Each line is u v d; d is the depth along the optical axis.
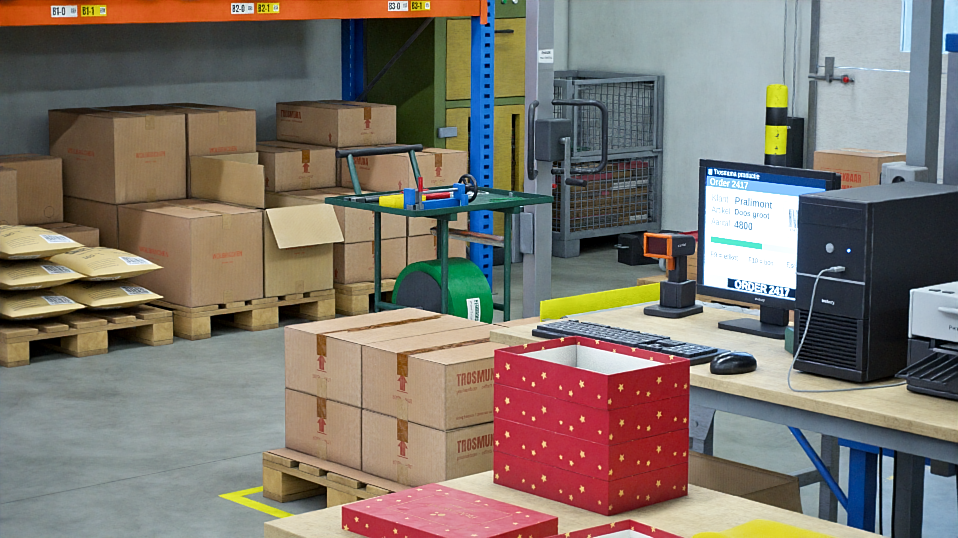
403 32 10.567
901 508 4.422
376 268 7.215
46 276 8.223
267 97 10.628
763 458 6.734
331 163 9.896
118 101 10.009
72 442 6.892
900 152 9.698
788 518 2.871
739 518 2.869
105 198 9.134
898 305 3.907
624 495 2.894
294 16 8.945
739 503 2.948
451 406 5.651
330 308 9.216
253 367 8.162
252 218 8.864
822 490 5.644
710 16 11.233
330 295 9.207
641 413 2.899
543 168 7.717
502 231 10.879
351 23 10.557
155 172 9.200
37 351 8.460
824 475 4.913
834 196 3.891
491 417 5.761
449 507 2.795
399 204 6.938
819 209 3.885
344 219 9.300
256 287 8.924
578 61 12.047
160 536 5.788
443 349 5.828
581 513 2.890
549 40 7.657
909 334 3.782
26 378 7.923
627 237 10.934
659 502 2.949
